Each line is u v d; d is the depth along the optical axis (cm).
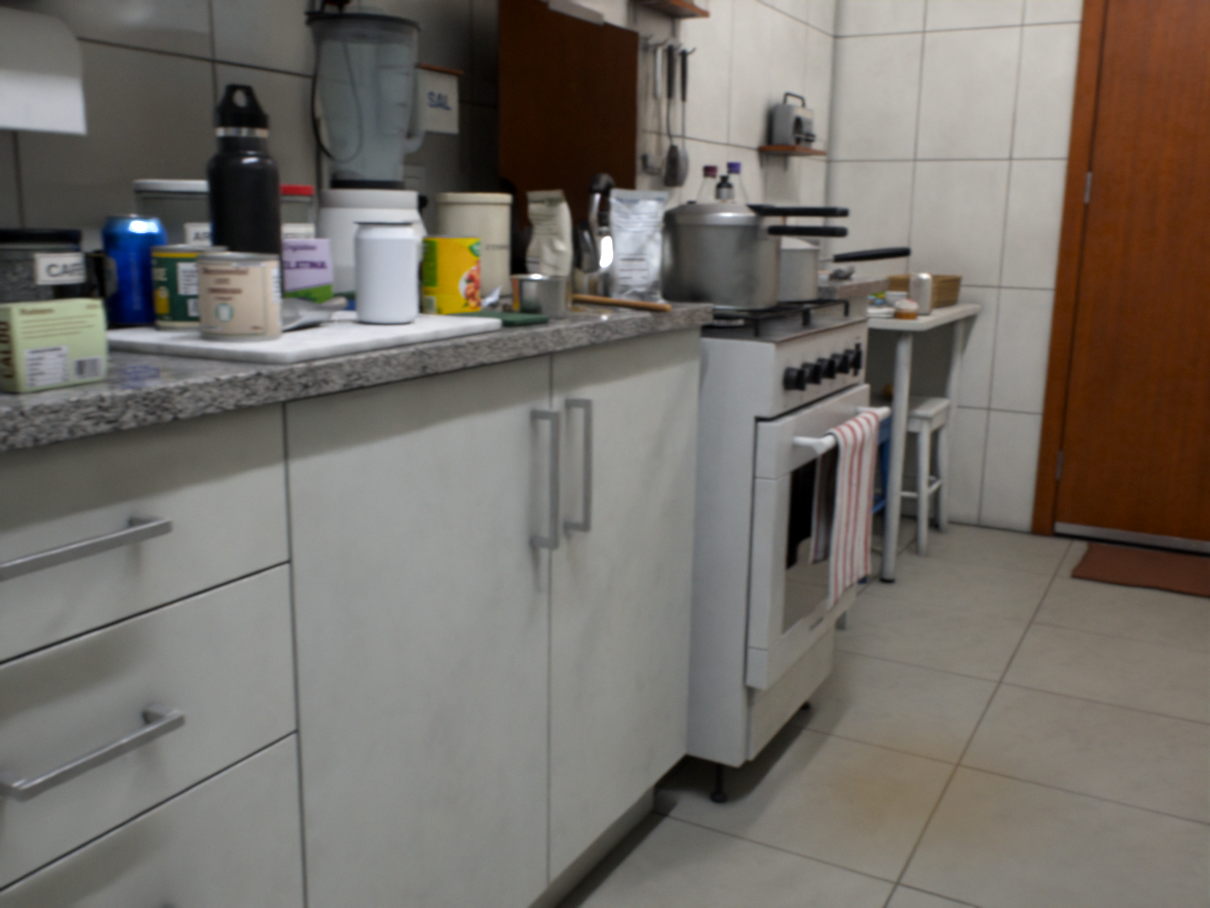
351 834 113.5
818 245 260.4
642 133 264.4
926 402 356.4
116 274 120.3
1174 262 340.2
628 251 168.7
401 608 116.5
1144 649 273.3
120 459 84.2
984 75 356.7
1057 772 211.3
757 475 181.2
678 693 184.4
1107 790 204.8
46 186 133.7
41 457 78.4
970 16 355.6
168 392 84.9
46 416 76.2
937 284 343.8
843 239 387.5
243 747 98.8
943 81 362.9
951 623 289.0
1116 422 355.8
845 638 277.5
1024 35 349.2
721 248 182.2
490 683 133.3
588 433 140.6
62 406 77.2
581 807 158.1
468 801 132.0
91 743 84.8
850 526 196.4
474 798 133.1
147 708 88.7
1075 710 238.4
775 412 179.8
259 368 94.1
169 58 146.9
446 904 130.4
